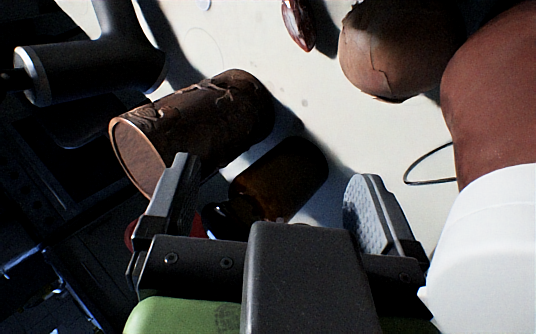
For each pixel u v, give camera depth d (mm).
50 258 1824
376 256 112
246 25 322
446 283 57
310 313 71
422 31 166
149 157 272
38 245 1801
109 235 2045
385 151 289
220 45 360
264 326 67
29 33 2814
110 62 355
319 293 75
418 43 167
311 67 297
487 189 62
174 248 103
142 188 320
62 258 1879
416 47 168
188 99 297
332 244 87
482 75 89
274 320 69
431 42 167
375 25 175
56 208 1876
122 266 1969
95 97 891
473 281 54
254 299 72
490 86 85
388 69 177
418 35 166
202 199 2274
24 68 313
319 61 288
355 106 287
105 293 1855
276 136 372
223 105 305
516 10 102
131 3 391
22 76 311
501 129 76
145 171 294
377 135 286
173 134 266
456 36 171
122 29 378
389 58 174
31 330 2069
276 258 81
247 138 327
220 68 378
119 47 367
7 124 2062
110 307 1825
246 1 308
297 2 252
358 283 78
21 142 2027
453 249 55
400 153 280
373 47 177
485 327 56
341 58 203
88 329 2177
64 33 1003
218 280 96
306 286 76
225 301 94
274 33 305
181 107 286
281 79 327
